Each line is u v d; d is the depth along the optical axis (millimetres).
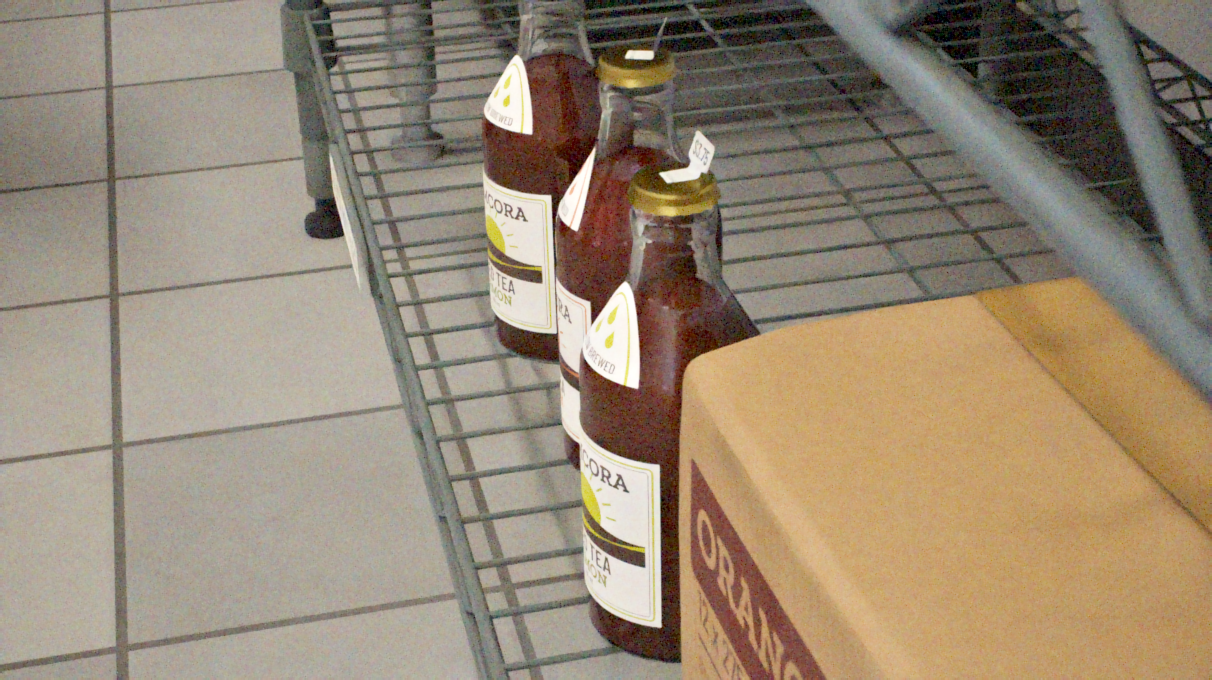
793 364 463
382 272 951
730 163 1471
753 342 474
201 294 1302
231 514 1069
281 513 1068
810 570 395
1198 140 1227
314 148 1341
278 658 956
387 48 1227
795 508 409
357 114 1575
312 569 1021
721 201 1411
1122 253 161
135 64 1688
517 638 965
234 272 1330
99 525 1062
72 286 1317
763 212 1393
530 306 846
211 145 1526
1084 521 404
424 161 1486
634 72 697
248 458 1119
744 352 471
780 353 469
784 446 430
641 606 662
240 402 1175
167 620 985
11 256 1360
